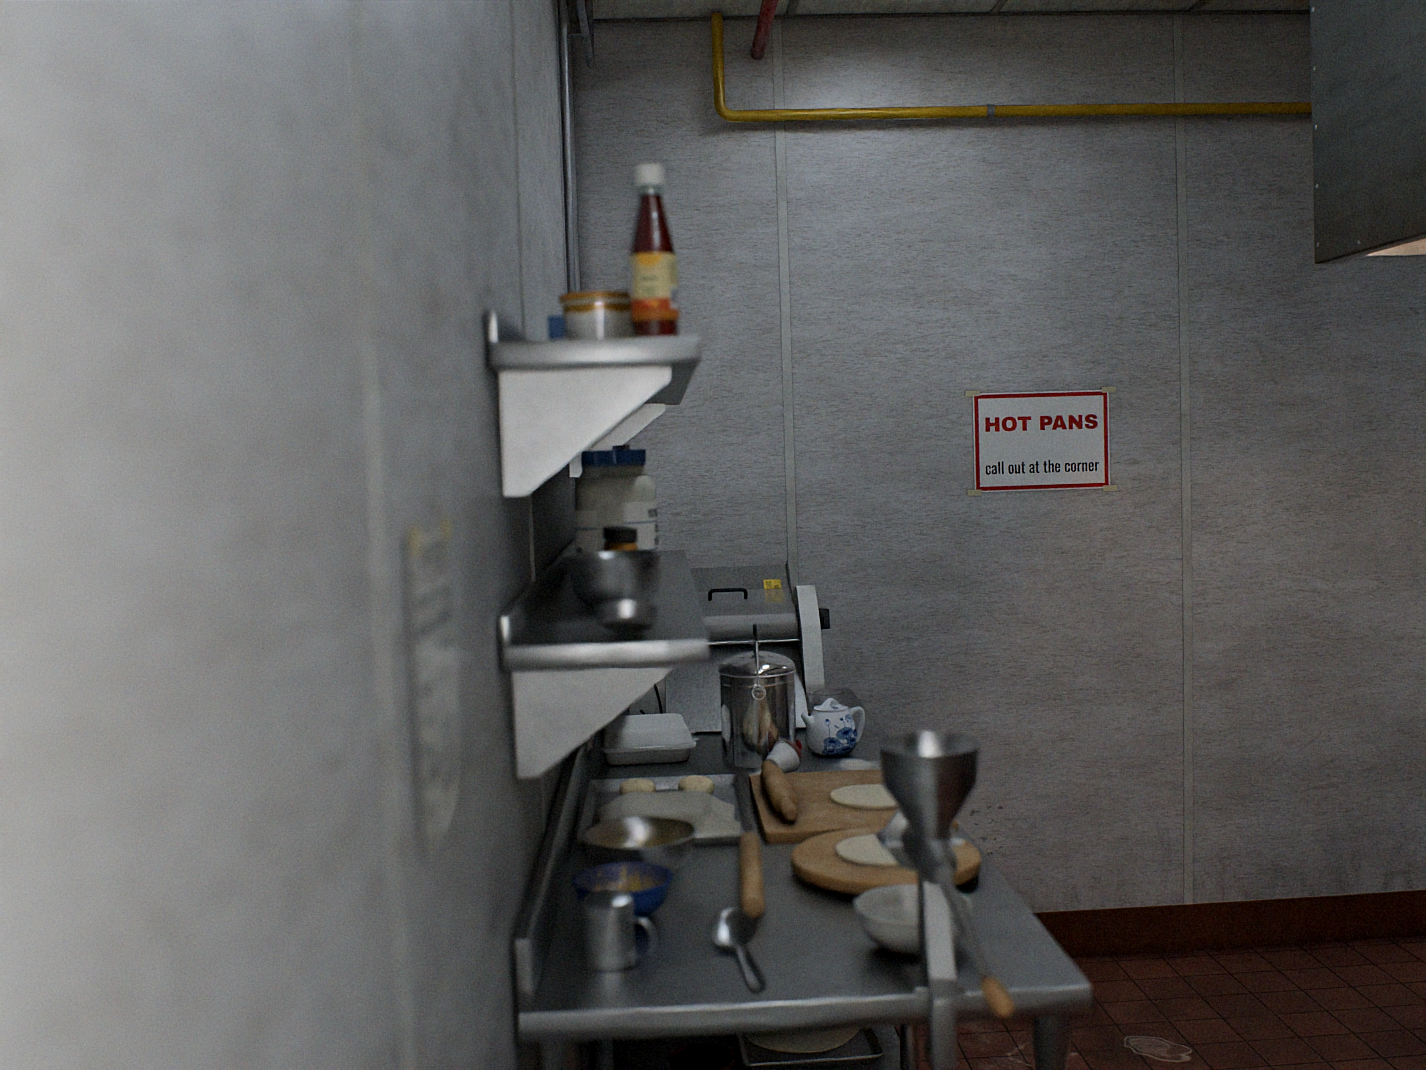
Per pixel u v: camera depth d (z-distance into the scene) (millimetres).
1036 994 1780
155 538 573
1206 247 4103
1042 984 1795
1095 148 4071
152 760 560
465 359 1541
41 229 472
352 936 898
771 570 3962
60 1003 464
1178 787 4207
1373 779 4231
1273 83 4079
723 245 4048
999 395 4104
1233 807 4218
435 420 1317
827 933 2017
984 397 4103
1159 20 4054
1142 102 4068
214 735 639
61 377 485
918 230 4067
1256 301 4119
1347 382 4146
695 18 3982
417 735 1163
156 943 555
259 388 733
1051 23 4042
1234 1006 3808
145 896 545
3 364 441
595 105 4007
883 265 4070
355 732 931
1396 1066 3391
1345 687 4208
